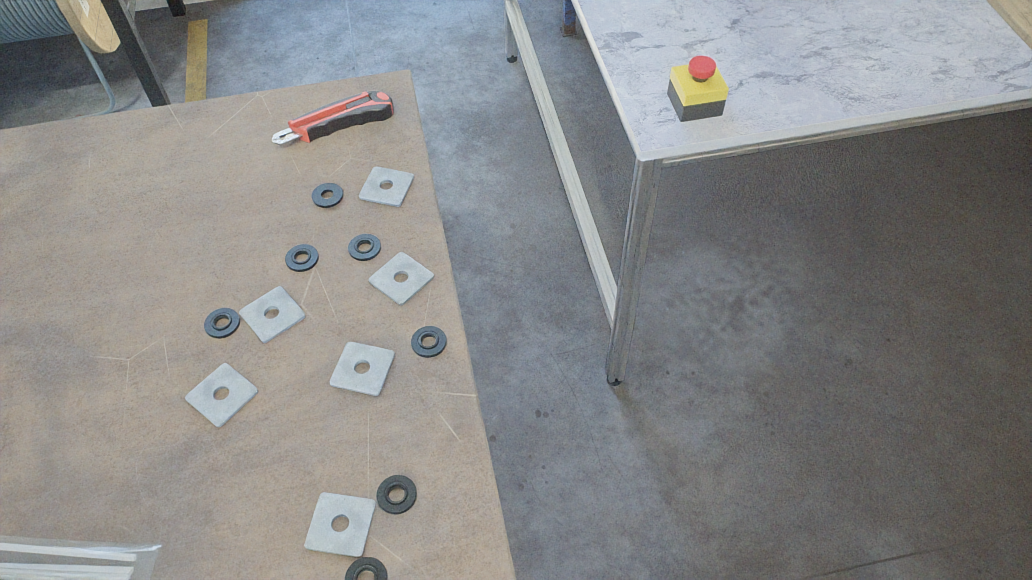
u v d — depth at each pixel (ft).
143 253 3.467
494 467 5.603
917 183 7.063
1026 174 7.099
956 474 5.505
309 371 3.109
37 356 3.174
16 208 3.634
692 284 6.479
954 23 4.523
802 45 4.438
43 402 3.054
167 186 3.694
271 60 8.224
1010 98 4.225
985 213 6.848
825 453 5.613
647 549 5.250
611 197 7.041
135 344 3.197
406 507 2.767
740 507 5.401
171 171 3.750
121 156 3.814
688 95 3.963
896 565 5.158
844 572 5.140
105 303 3.317
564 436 5.729
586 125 7.574
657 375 6.001
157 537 2.742
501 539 2.713
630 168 7.239
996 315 6.248
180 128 3.918
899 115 4.157
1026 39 4.393
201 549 2.715
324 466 2.880
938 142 7.350
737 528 5.319
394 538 2.723
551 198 7.049
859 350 6.090
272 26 8.552
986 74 4.268
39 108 7.871
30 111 7.848
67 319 3.274
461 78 8.001
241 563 2.684
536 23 8.489
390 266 3.373
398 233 3.503
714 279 6.504
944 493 5.428
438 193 7.111
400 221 3.543
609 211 6.948
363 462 2.885
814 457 5.597
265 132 3.889
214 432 2.966
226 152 3.815
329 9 8.705
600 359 6.091
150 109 4.002
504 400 5.905
